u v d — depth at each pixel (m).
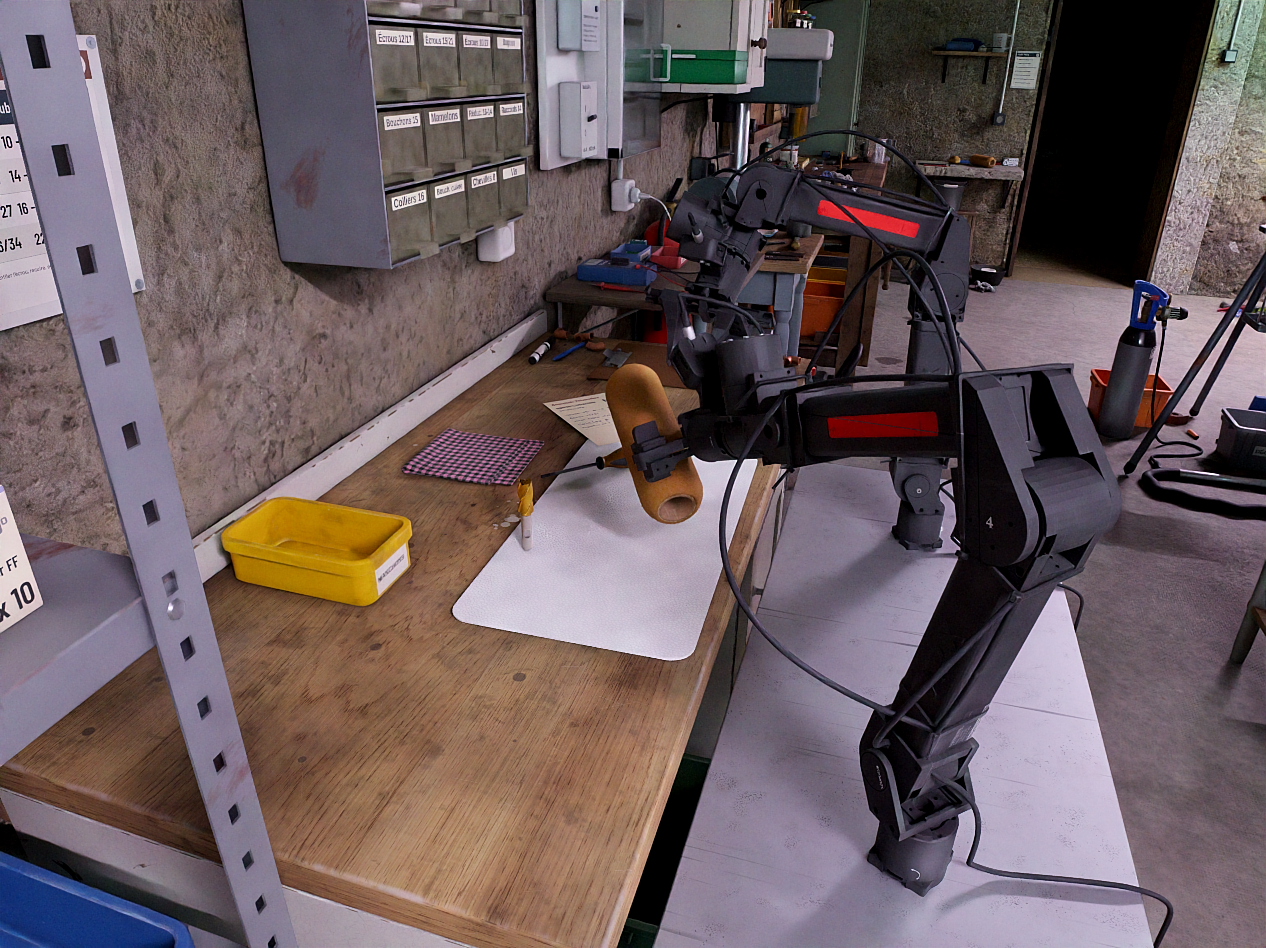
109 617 0.389
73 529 0.817
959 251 0.994
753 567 1.454
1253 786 1.794
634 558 1.022
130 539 0.388
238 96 0.945
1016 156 5.846
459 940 0.609
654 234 2.454
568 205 1.970
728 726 0.866
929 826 0.671
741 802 0.776
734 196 2.610
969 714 0.622
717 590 0.967
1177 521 2.876
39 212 0.324
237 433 1.028
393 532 0.999
